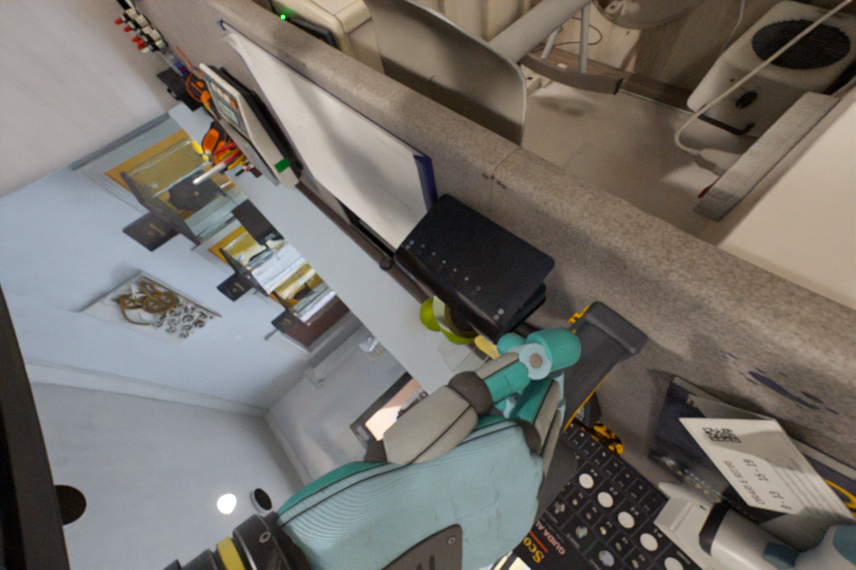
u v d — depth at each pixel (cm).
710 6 88.2
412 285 84.2
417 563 11.5
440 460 12.7
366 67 39.2
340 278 91.7
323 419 512.8
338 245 97.1
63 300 251.8
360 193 62.7
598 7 103.8
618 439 50.2
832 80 69.0
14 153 125.8
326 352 548.7
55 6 113.6
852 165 28.2
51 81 121.3
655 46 100.7
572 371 27.3
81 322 268.7
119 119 136.6
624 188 90.5
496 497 12.7
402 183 44.0
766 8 82.6
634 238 23.7
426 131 33.0
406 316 83.4
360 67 39.4
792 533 31.8
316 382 511.6
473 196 34.0
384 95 36.2
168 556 245.3
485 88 59.7
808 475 24.4
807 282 24.5
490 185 30.4
